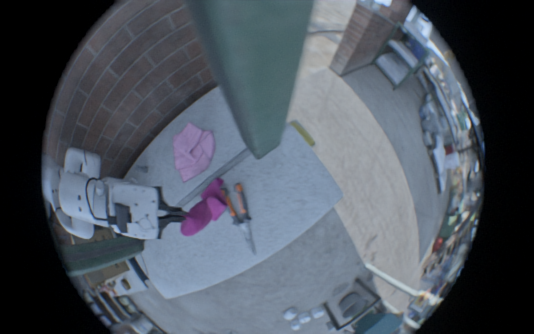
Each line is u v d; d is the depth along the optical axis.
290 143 0.462
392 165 1.241
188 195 0.454
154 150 0.470
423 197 1.144
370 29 0.539
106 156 0.352
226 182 0.447
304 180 0.444
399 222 1.125
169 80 0.393
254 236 0.420
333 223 1.174
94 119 0.188
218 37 0.068
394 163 1.244
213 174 0.463
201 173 0.452
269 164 0.453
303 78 1.411
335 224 1.172
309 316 0.973
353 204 1.194
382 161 1.251
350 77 1.433
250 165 0.453
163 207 0.221
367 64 1.503
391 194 1.189
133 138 0.459
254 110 0.173
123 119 0.337
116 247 0.244
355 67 1.396
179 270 0.396
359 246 1.119
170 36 0.223
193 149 0.460
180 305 0.995
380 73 1.492
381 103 1.375
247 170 0.451
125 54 0.142
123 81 0.219
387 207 1.169
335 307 0.976
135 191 0.168
